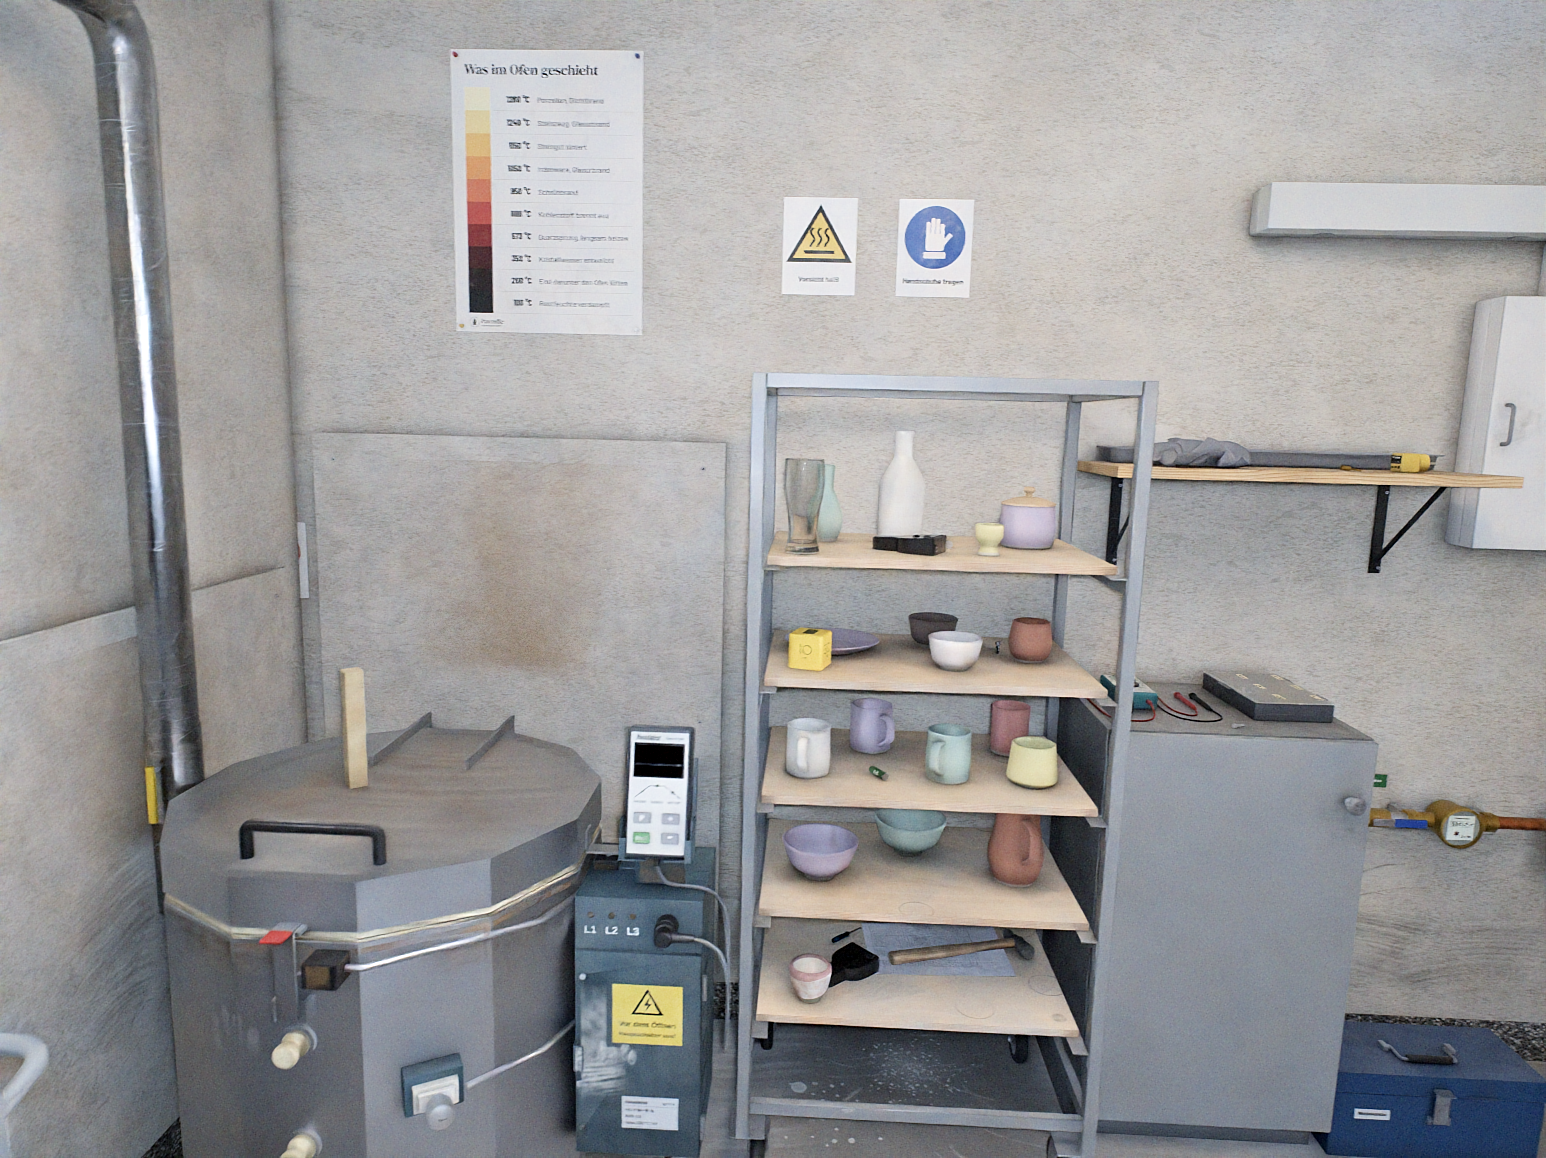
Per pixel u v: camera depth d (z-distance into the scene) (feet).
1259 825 6.204
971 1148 6.657
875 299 7.104
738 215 7.061
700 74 6.928
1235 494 7.192
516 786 5.494
